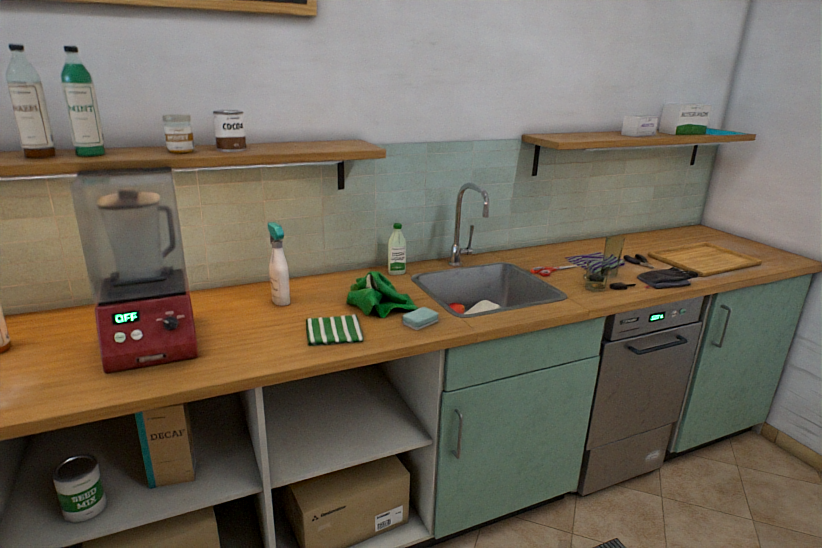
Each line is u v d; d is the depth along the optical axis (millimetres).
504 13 1937
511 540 1993
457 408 1690
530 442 1893
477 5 1886
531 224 2312
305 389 1990
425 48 1863
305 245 1924
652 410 2155
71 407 1203
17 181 1508
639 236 2533
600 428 2054
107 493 1496
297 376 1389
